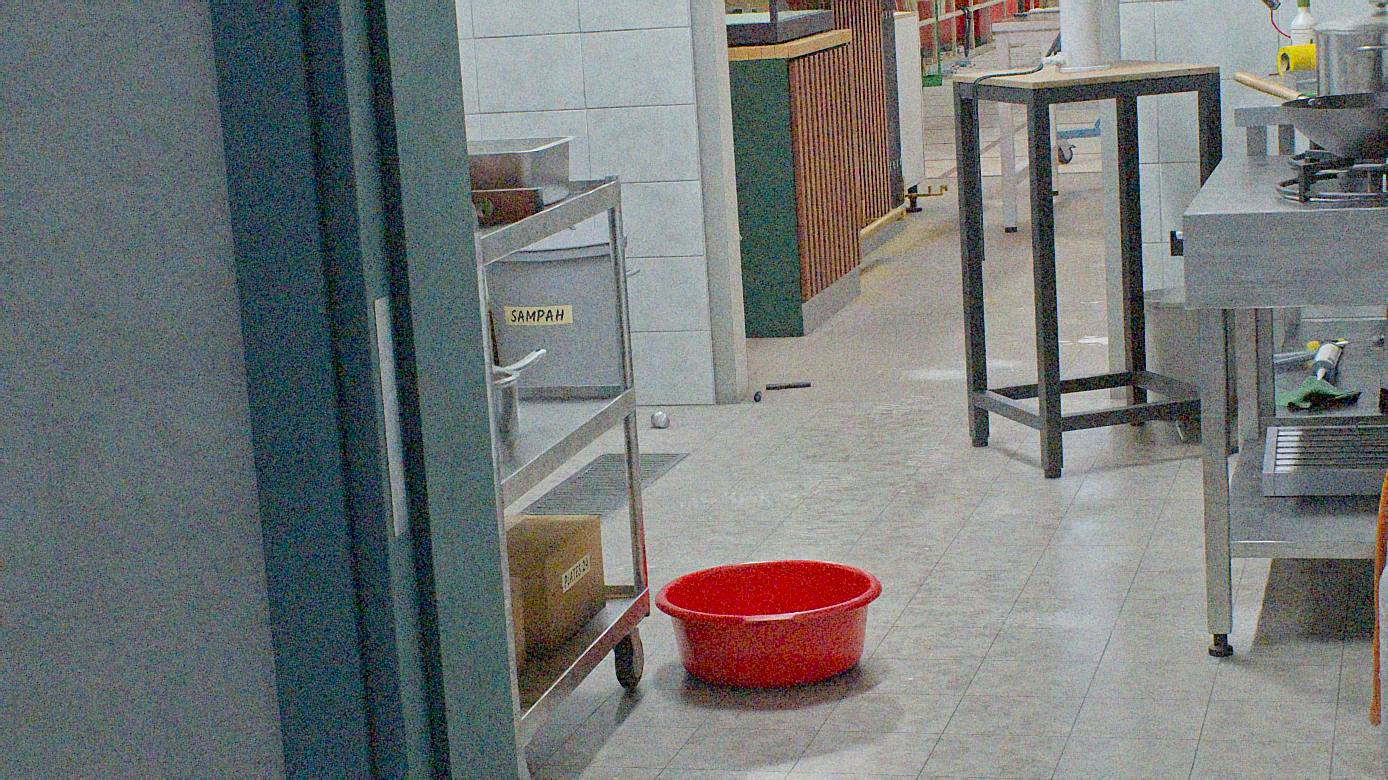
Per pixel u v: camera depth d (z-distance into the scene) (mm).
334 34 1641
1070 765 3842
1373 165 4582
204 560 1745
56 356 1745
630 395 4274
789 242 7882
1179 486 5599
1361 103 4457
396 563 1714
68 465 1759
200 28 1670
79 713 1795
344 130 1652
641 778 3912
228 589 1744
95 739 1796
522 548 4111
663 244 6855
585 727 4180
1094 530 5259
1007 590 4844
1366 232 4126
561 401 4326
